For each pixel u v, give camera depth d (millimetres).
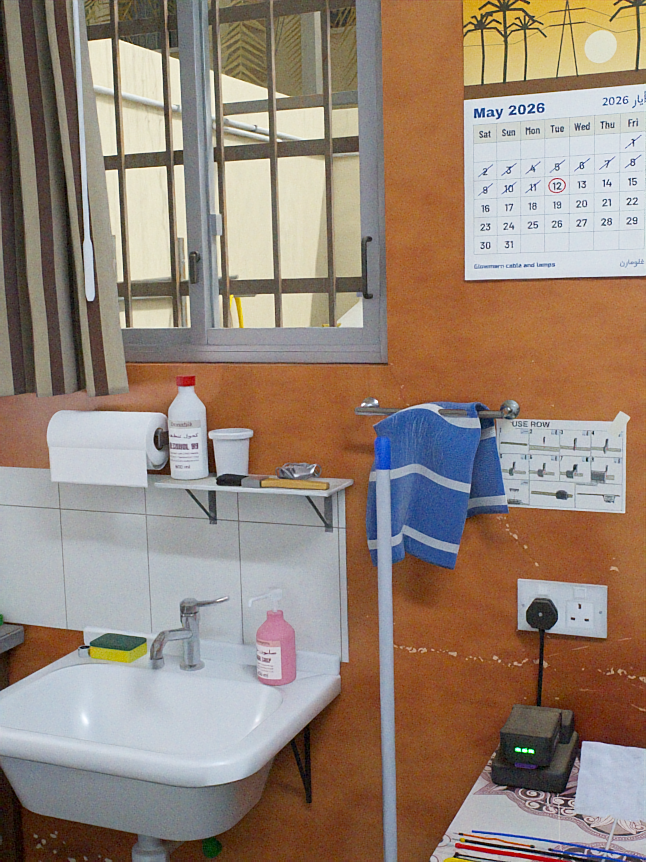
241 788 1764
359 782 2040
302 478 1938
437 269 1850
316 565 2009
